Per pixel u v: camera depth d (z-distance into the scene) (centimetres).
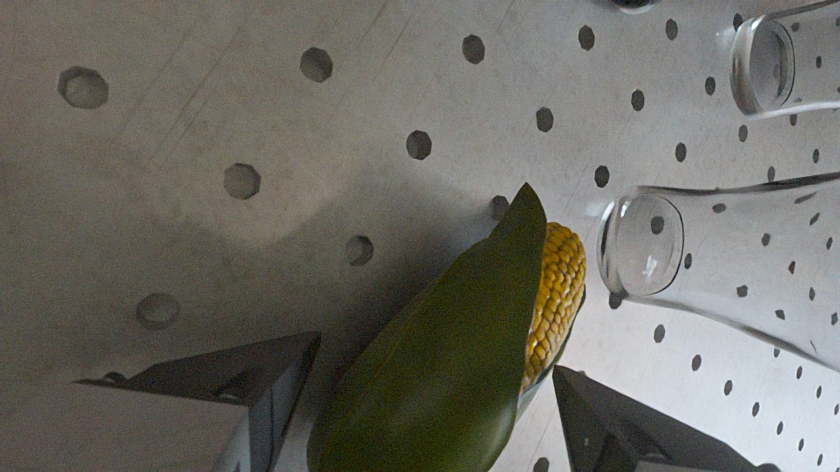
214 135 15.4
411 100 18.9
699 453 10.7
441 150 19.8
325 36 16.9
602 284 25.7
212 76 15.2
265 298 16.7
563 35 22.7
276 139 16.4
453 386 14.3
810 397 40.8
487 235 21.4
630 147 25.9
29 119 13.0
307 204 17.1
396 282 19.3
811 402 41.0
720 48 29.3
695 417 31.8
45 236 13.4
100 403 9.3
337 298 18.1
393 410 14.2
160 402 9.5
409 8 18.5
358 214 18.2
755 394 35.7
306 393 17.8
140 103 14.3
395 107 18.6
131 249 14.5
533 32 21.7
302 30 16.5
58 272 13.7
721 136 30.3
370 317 18.8
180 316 15.4
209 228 15.6
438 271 20.3
